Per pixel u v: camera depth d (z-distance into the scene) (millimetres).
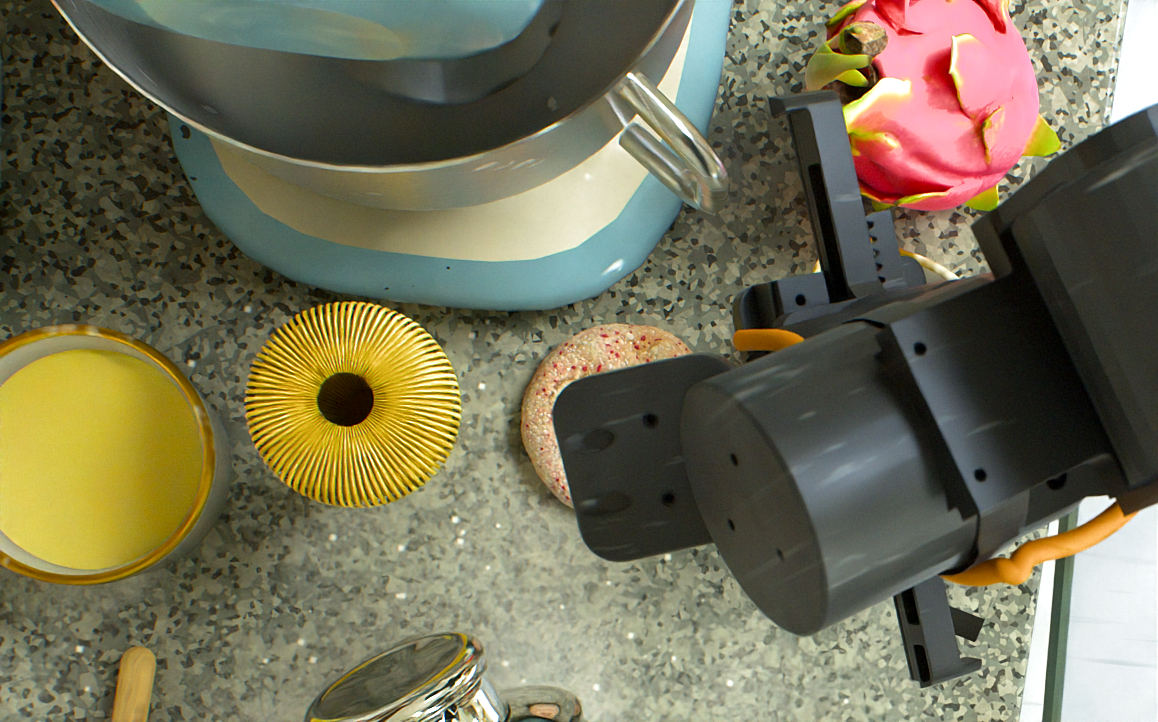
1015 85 714
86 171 727
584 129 593
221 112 640
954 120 696
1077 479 460
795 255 769
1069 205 387
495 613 750
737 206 765
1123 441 404
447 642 625
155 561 685
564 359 741
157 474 702
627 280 758
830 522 413
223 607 734
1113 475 437
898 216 775
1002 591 781
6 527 694
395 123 680
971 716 779
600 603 756
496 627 750
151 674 721
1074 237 389
